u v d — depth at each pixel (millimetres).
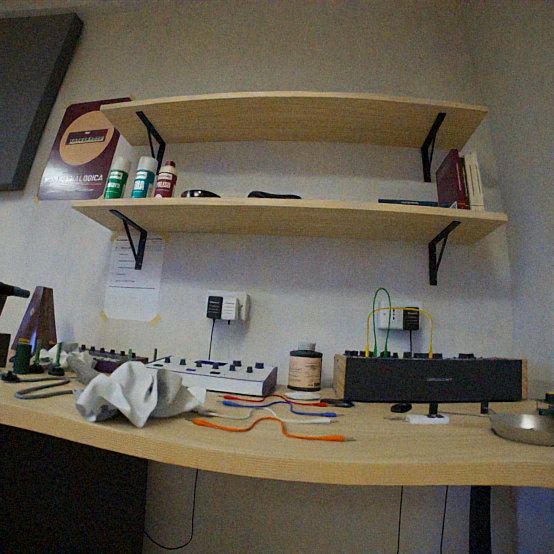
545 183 775
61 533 529
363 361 694
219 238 1080
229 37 1296
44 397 425
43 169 1236
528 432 344
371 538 825
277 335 993
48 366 646
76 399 413
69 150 1240
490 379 654
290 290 1020
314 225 944
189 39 1320
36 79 1273
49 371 604
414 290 983
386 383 679
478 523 715
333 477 313
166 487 914
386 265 1009
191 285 1053
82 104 1295
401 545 812
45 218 1176
